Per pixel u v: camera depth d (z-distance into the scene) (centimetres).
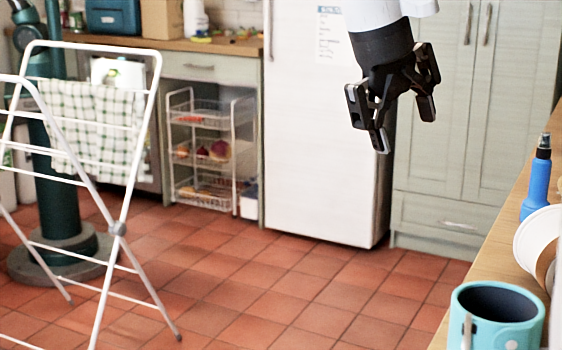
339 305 256.2
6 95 243.5
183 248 304.8
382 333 237.6
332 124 284.6
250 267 286.8
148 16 321.2
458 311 57.9
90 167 217.8
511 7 249.7
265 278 277.2
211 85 375.1
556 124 166.5
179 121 335.9
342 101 279.2
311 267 286.8
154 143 342.5
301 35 279.1
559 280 38.3
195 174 371.0
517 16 249.6
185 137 359.9
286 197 307.0
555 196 117.9
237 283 273.0
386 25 75.4
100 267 278.2
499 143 266.9
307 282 273.9
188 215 342.6
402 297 262.6
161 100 335.7
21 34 252.4
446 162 279.7
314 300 259.8
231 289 268.2
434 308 254.2
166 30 318.5
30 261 281.5
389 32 75.8
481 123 267.1
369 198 286.8
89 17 338.8
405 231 297.5
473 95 265.3
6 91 250.1
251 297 262.0
